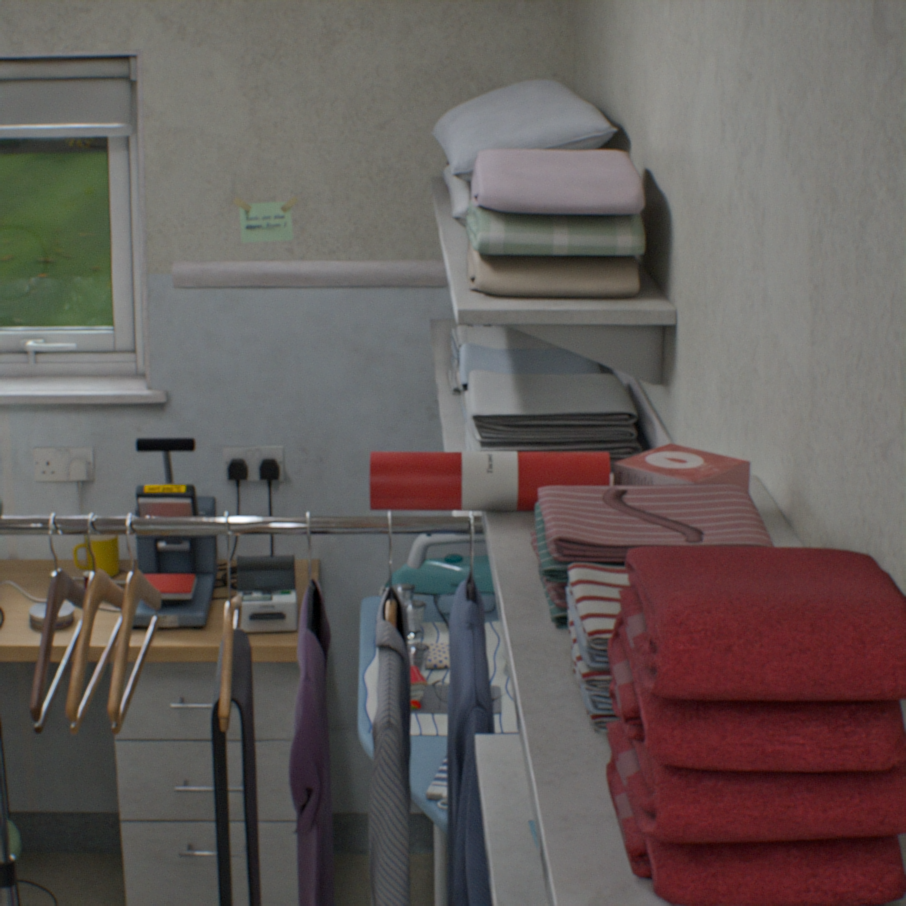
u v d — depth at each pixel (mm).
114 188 4353
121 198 4360
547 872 1246
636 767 1234
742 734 1151
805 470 1901
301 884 2448
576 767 1395
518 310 2720
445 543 4014
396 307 4287
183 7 4074
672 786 1165
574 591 1520
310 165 4187
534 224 2779
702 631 1139
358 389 4339
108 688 4530
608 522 1724
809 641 1135
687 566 1250
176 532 2451
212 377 4318
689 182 2609
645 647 1182
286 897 4119
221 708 2331
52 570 4345
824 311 1813
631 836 1249
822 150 1810
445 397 3543
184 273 4228
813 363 1863
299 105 4147
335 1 4084
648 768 1202
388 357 4320
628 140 3250
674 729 1150
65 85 4186
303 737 2300
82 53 4094
